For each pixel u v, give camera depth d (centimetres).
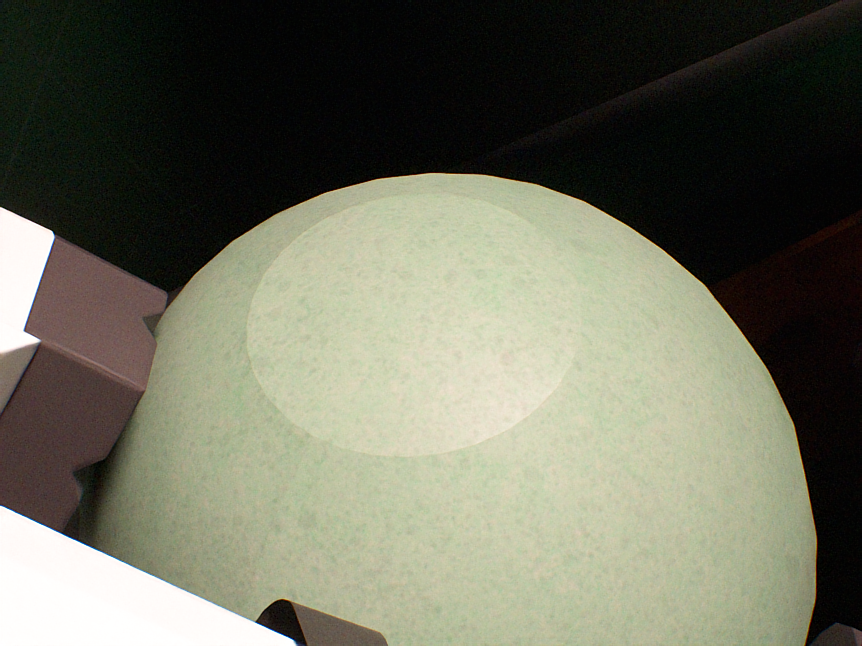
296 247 15.5
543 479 14.4
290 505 14.5
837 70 43.8
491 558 14.3
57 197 37.8
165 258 40.3
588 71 45.1
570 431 14.5
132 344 15.2
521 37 43.2
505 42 43.0
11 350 14.3
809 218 45.1
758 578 15.5
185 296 16.3
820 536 237.4
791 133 43.5
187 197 39.8
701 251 43.4
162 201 39.4
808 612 16.6
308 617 12.1
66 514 15.4
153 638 11.2
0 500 15.3
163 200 39.4
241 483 14.7
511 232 15.4
